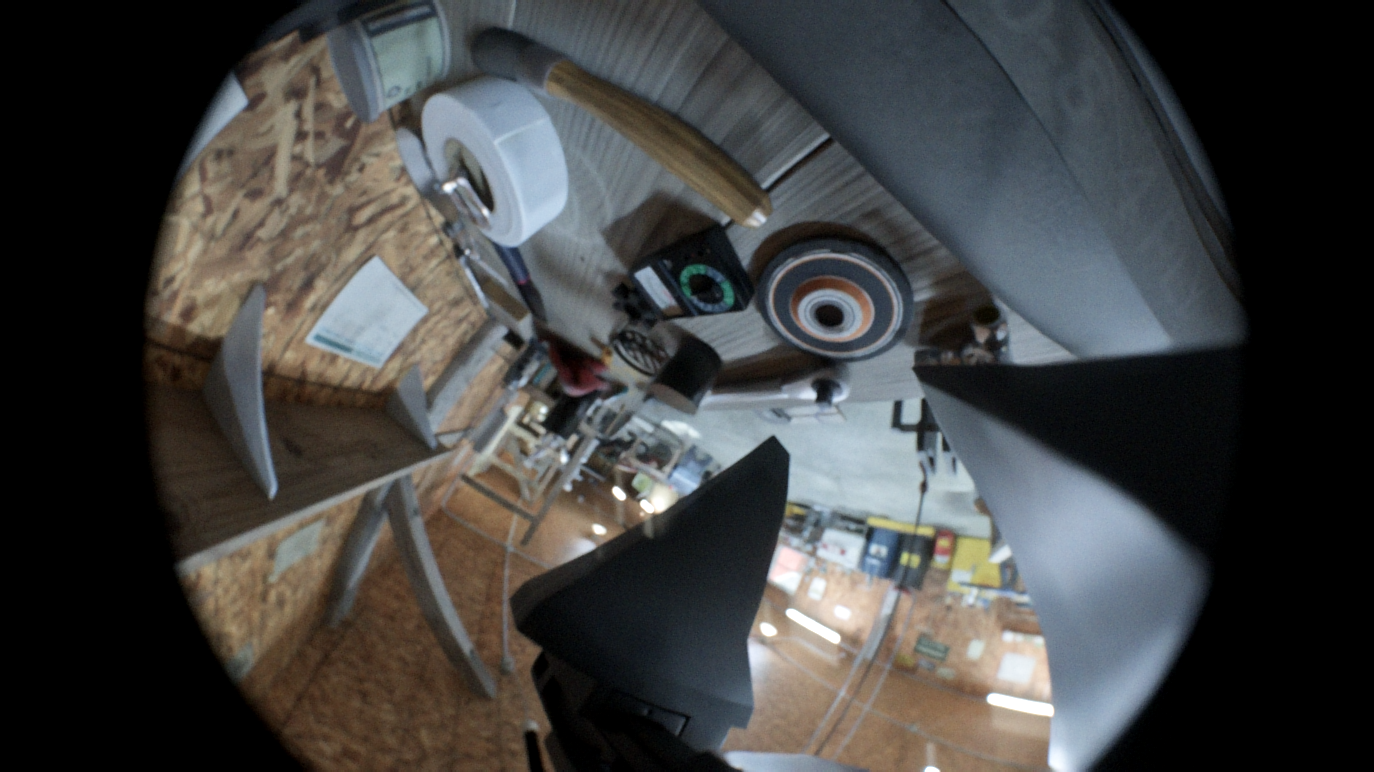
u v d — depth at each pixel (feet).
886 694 4.896
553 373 9.254
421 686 1.087
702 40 0.226
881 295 0.452
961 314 0.386
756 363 0.920
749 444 11.532
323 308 0.593
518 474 11.369
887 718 3.326
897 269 0.391
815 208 0.403
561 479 8.656
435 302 1.634
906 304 0.433
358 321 0.891
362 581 1.725
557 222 0.759
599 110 0.321
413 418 1.722
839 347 0.630
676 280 0.642
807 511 17.428
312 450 0.516
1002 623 4.861
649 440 27.668
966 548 8.043
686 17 0.196
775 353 0.820
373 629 1.234
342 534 1.207
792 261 0.503
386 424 1.416
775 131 0.321
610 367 1.838
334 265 0.559
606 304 1.087
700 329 0.914
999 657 3.788
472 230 1.082
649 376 1.530
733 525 0.183
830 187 0.358
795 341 0.699
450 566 3.997
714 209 0.505
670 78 0.296
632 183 0.527
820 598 13.581
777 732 3.037
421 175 0.663
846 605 12.045
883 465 6.993
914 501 8.092
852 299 0.485
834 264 0.457
